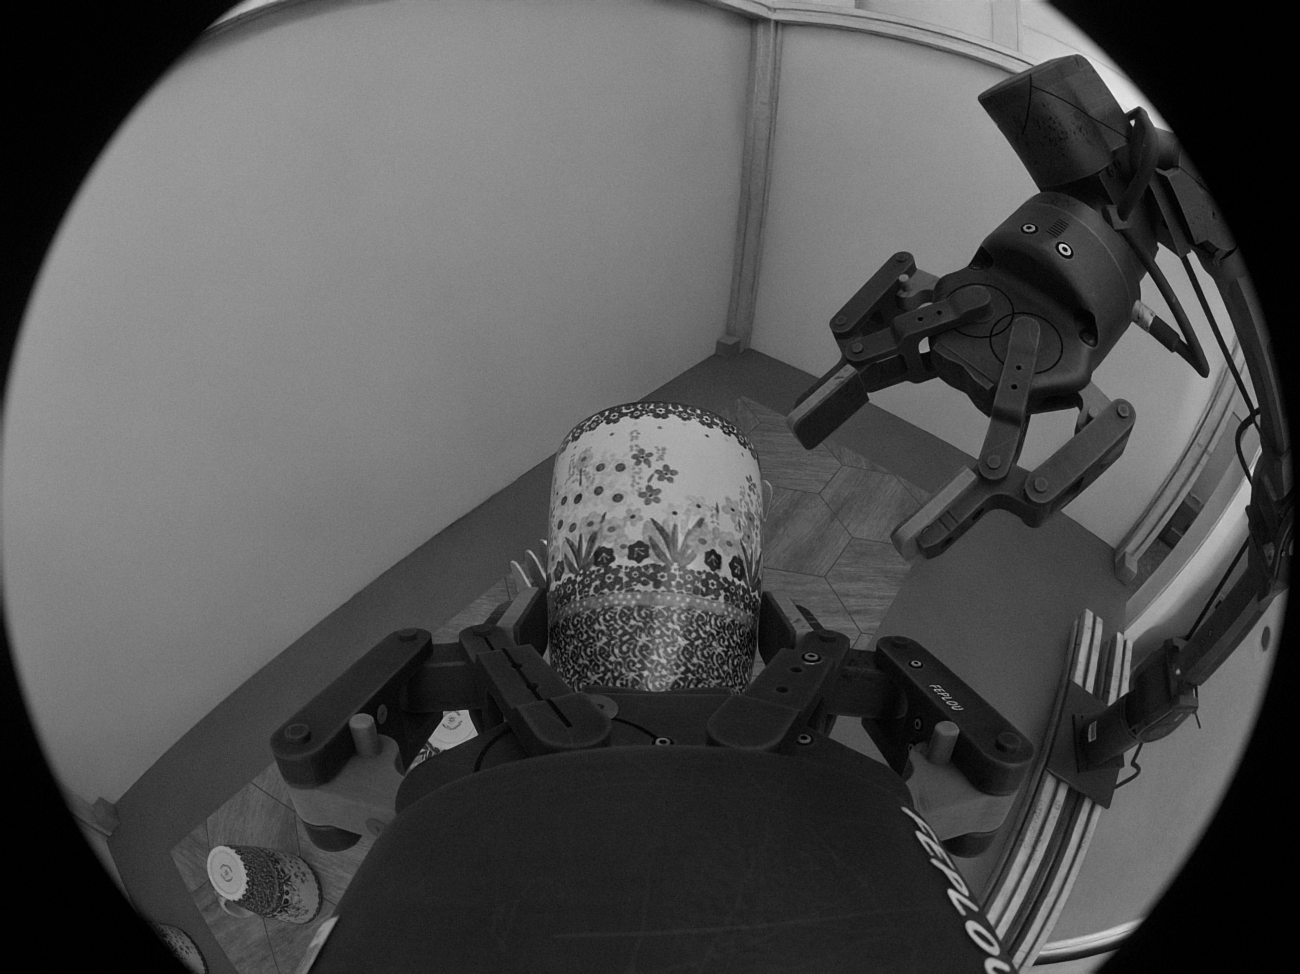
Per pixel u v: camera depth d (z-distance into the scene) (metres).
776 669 0.095
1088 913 0.478
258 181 0.272
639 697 0.096
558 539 0.175
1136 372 0.495
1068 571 0.628
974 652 0.547
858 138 0.620
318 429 0.458
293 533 0.486
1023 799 0.402
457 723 0.384
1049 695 0.490
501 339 0.597
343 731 0.074
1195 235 0.087
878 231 0.706
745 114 0.679
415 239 0.434
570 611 0.156
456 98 0.364
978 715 0.078
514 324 0.600
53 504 0.211
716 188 0.741
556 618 0.162
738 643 0.153
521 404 0.684
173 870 0.280
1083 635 0.503
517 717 0.076
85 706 0.269
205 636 0.425
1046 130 0.116
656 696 0.096
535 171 0.490
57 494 0.214
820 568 0.644
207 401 0.339
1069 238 0.124
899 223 0.672
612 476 0.170
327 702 0.081
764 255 0.886
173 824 0.328
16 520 0.161
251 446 0.400
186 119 0.171
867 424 0.867
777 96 0.648
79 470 0.234
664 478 0.166
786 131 0.691
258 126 0.237
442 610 0.593
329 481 0.499
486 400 0.631
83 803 0.229
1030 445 0.714
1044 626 0.563
